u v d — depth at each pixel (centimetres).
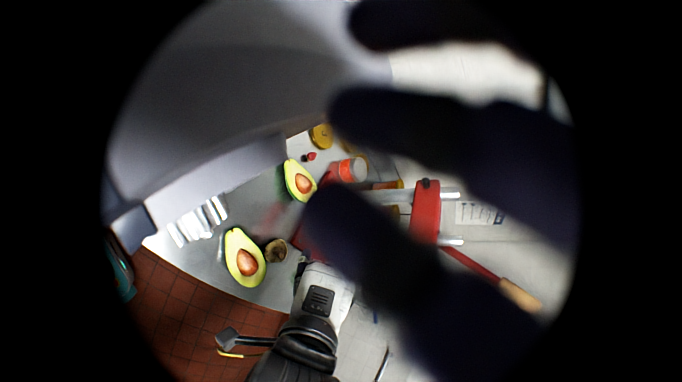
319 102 8.7
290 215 39.3
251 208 31.5
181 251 19.8
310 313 16.7
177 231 11.1
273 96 5.9
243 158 9.1
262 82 5.1
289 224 39.0
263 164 10.4
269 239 34.6
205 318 75.8
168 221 5.7
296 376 8.2
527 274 57.9
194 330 67.0
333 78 8.6
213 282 23.8
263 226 33.6
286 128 10.8
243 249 26.8
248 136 6.5
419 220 31.6
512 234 70.3
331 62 7.6
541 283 49.0
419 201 34.3
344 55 8.5
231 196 28.1
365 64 11.0
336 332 16.4
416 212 33.1
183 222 11.2
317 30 6.4
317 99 8.4
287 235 38.4
